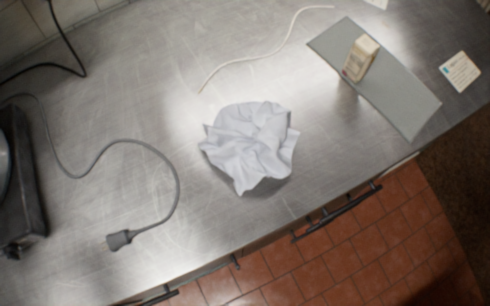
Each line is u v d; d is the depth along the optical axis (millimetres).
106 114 608
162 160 574
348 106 615
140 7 714
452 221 1413
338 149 582
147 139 589
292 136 571
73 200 545
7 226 452
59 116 608
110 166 569
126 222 533
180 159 575
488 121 1625
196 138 589
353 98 622
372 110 612
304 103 616
